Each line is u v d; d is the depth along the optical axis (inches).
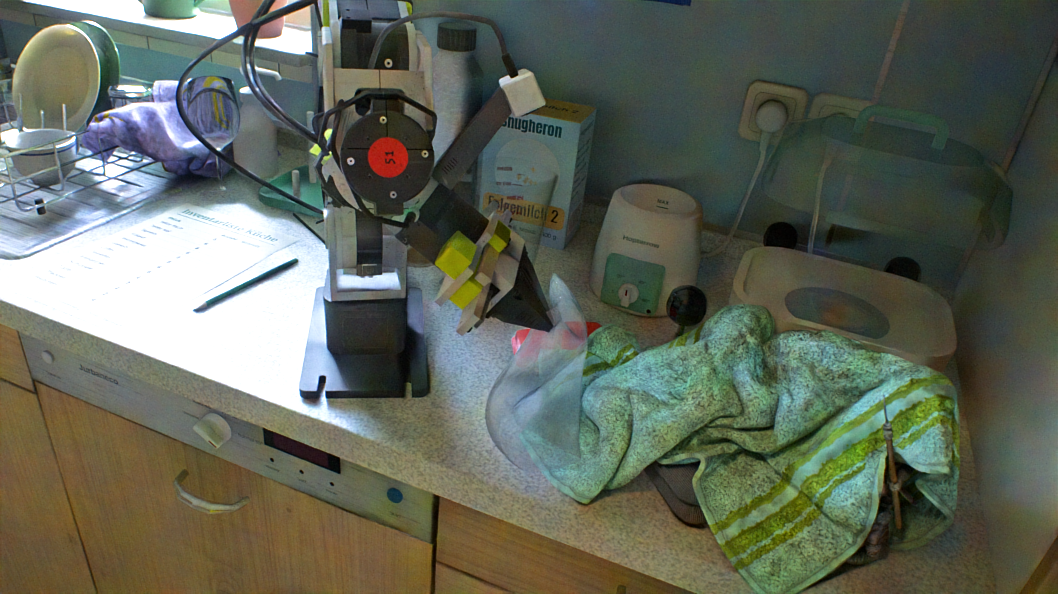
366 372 30.68
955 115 36.84
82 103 47.06
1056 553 21.26
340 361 31.16
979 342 33.84
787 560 24.15
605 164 45.14
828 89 38.58
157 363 30.91
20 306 33.13
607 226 37.00
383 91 20.28
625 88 42.63
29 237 38.40
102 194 44.18
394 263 29.53
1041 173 31.83
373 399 29.88
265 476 34.32
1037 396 25.68
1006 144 36.52
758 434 25.85
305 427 29.01
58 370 36.95
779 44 38.53
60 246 38.07
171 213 42.43
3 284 34.48
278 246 40.19
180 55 54.04
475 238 23.36
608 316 37.12
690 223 35.54
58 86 47.70
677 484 25.20
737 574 23.98
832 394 25.67
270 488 34.46
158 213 42.33
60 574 48.05
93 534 43.60
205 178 46.94
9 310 33.56
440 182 23.26
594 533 25.57
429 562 32.34
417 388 30.09
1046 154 31.85
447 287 22.20
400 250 29.06
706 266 42.95
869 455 23.26
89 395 36.84
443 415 29.43
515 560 30.13
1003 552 24.69
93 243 38.62
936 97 36.82
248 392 29.52
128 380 34.92
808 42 37.96
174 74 54.89
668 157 43.46
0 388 40.25
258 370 30.78
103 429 37.90
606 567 28.32
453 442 28.14
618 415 26.43
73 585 48.01
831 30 37.31
